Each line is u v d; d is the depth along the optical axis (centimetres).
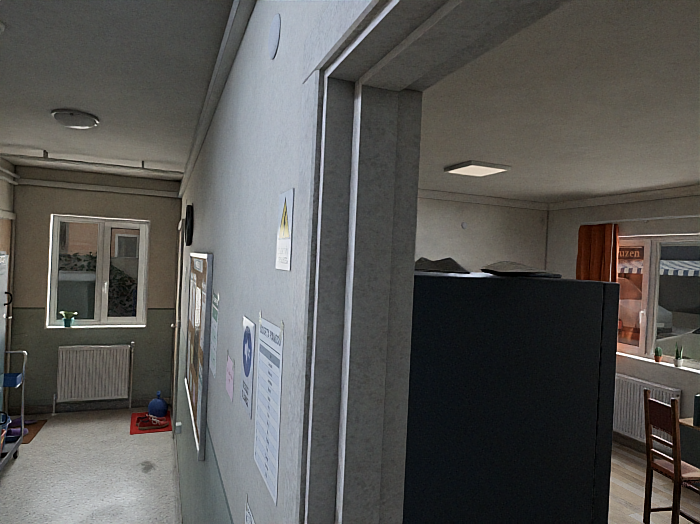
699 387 439.8
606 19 158.6
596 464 119.6
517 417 109.8
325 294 64.2
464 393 104.2
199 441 194.3
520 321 109.5
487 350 106.2
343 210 64.9
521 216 605.4
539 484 112.8
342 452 63.7
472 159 378.6
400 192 66.5
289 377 75.4
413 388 99.4
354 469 63.6
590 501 119.1
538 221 615.8
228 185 157.3
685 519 358.4
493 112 260.2
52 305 533.2
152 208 557.9
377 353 64.4
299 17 78.5
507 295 107.9
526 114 261.0
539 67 199.0
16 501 340.8
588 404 118.0
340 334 65.2
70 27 182.2
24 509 330.9
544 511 113.6
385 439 66.6
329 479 65.1
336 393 65.2
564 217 595.7
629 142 307.9
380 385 64.7
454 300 102.6
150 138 357.4
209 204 220.3
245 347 112.4
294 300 69.9
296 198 75.7
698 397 405.3
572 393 115.9
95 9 167.5
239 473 115.2
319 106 64.5
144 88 247.3
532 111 255.5
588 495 118.8
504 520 109.2
